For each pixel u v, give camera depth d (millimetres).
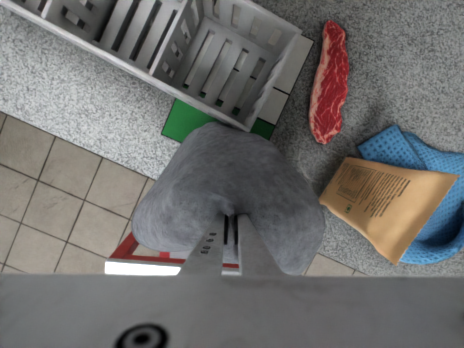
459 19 366
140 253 1324
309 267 1370
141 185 1281
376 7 360
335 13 358
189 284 65
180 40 293
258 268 119
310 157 382
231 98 352
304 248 212
